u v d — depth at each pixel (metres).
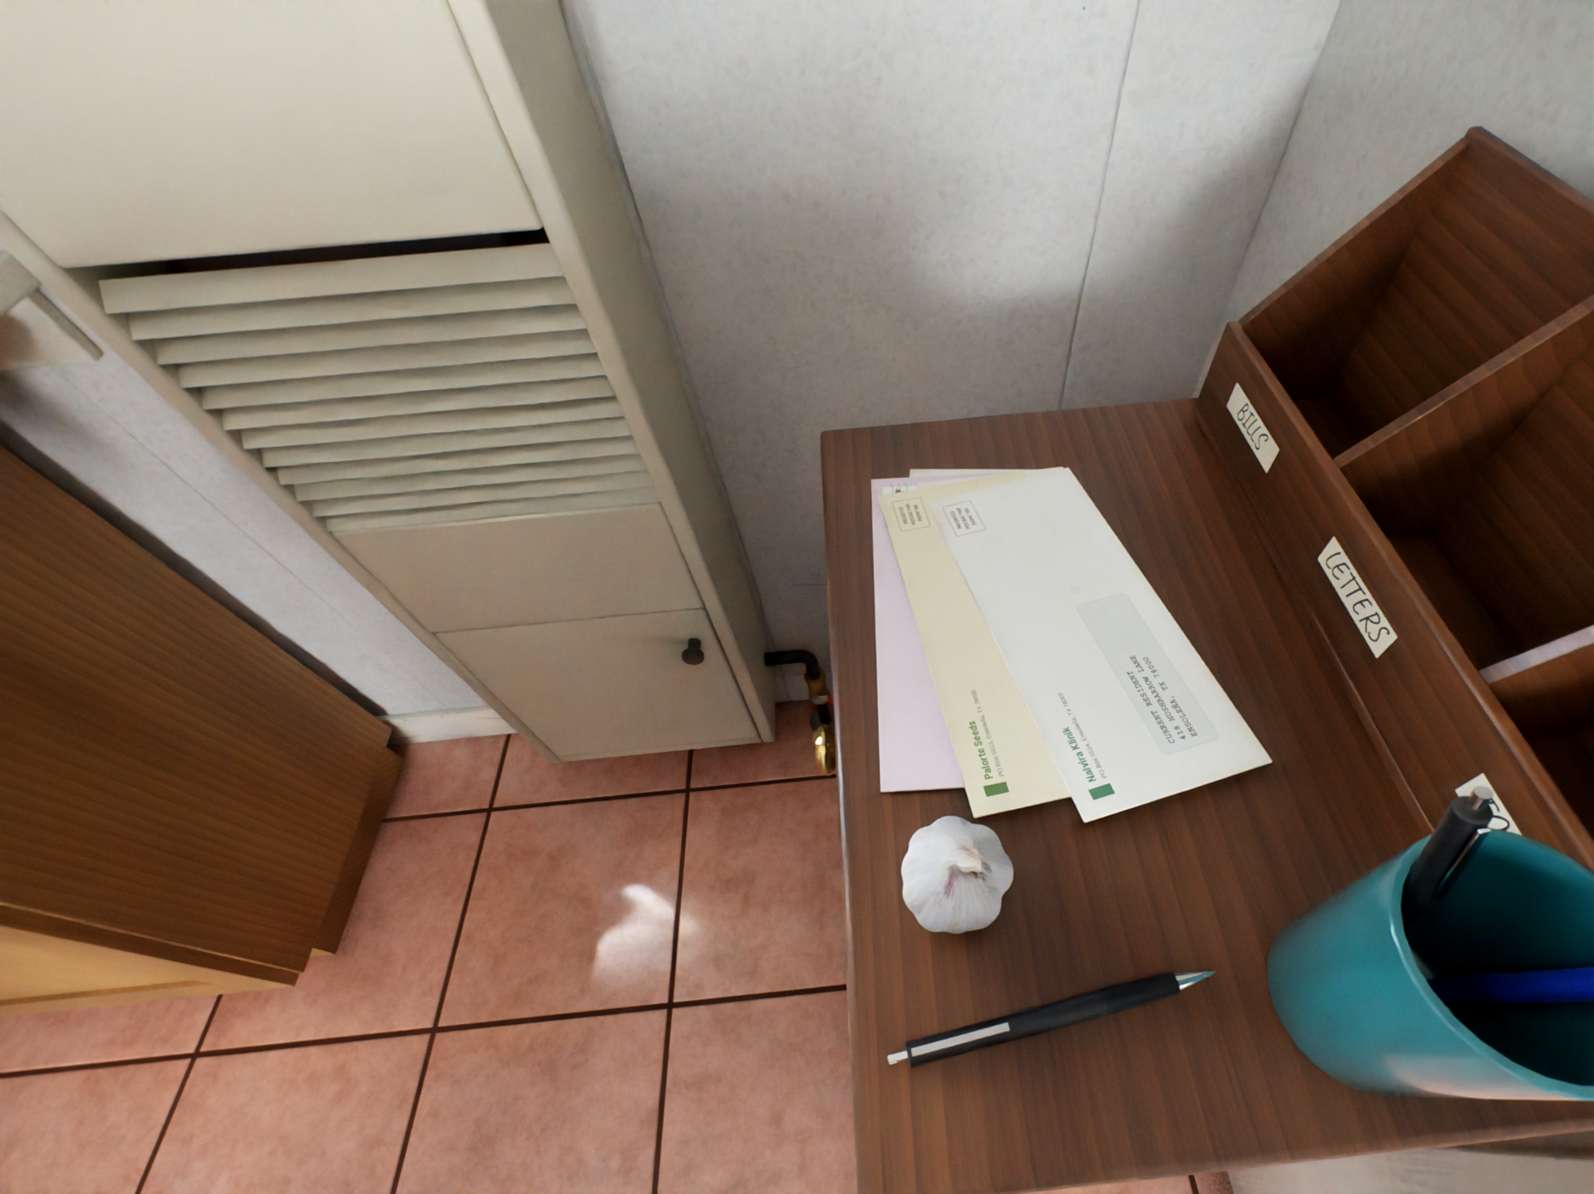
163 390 0.516
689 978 0.997
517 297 0.490
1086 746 0.350
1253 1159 0.261
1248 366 0.432
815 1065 0.929
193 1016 0.993
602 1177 0.869
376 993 1.001
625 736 1.014
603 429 0.586
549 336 0.521
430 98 0.390
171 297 0.470
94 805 0.722
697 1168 0.871
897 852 0.332
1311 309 0.443
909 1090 0.277
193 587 0.849
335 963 1.027
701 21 0.480
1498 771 0.283
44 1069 0.963
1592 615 0.331
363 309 0.488
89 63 0.365
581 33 0.482
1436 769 0.315
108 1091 0.943
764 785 1.163
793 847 1.101
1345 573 0.362
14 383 0.646
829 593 0.427
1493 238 0.362
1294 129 0.566
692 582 0.749
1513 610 0.371
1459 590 0.398
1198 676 0.371
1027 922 0.312
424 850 1.121
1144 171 0.583
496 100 0.392
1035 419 0.513
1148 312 0.689
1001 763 0.348
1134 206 0.606
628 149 0.538
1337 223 0.527
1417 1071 0.223
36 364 0.618
